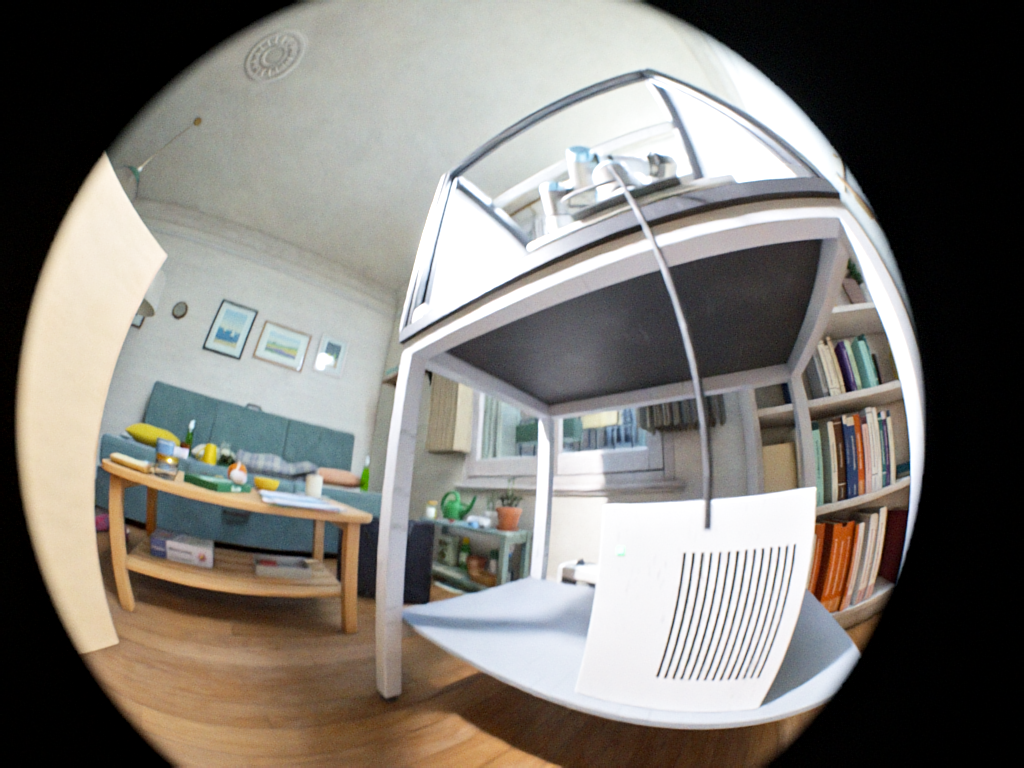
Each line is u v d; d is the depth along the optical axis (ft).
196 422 4.698
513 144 4.141
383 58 1.802
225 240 5.500
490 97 2.973
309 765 0.448
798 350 1.013
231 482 2.083
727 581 0.549
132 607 0.689
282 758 0.409
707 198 0.576
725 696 0.330
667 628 0.637
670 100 0.877
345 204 5.804
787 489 1.424
